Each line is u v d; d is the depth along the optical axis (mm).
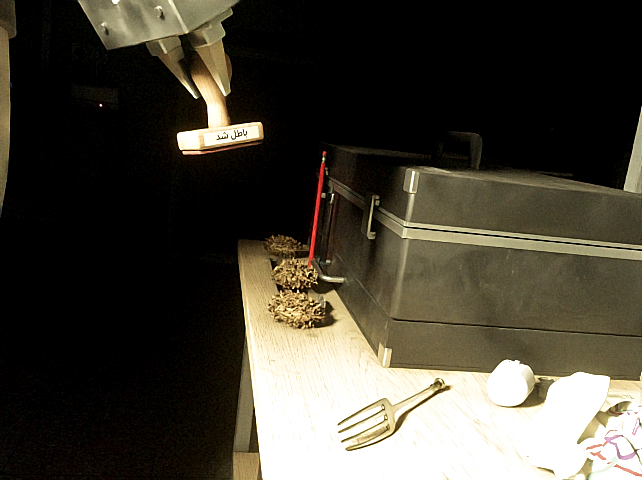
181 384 1714
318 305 691
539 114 3450
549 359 630
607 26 3219
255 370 561
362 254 722
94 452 1336
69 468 1268
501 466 445
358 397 529
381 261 640
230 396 1680
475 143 778
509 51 3371
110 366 1771
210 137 439
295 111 3250
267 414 478
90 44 3019
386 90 3305
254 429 1520
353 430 470
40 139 3050
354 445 441
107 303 2305
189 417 1538
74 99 2826
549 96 3364
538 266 606
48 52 2974
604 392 439
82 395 1580
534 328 621
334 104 3276
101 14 419
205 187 2999
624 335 640
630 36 3467
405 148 1415
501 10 3316
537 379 623
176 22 372
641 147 802
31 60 2991
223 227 3317
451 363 613
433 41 2852
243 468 1106
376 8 3207
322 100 3261
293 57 2770
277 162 3291
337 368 586
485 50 3348
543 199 592
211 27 388
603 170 2848
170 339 2032
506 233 592
